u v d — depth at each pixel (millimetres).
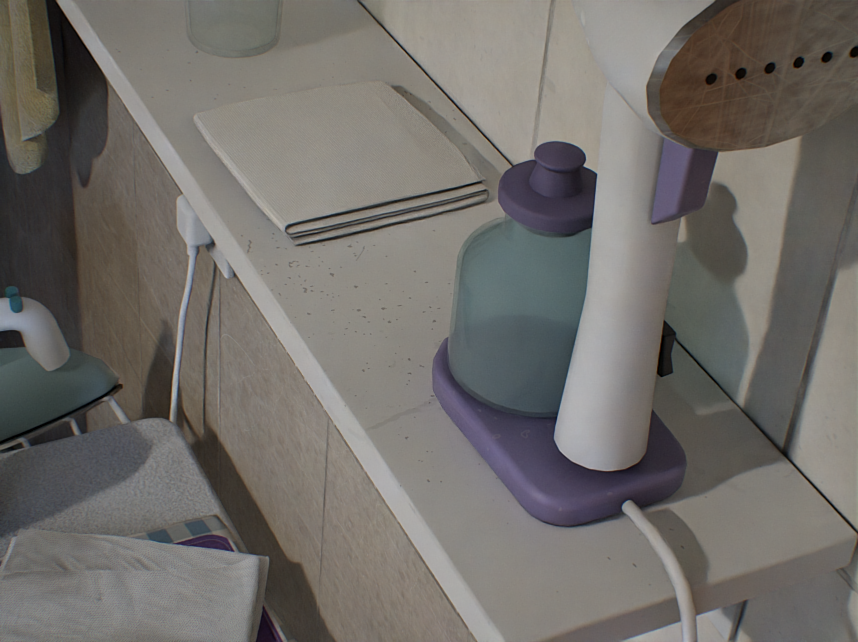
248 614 1417
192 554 1483
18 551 1477
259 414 1541
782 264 764
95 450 1598
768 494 767
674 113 565
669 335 721
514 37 946
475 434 768
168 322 1762
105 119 1816
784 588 819
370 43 1081
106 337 2040
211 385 1665
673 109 563
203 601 1439
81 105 1900
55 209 2144
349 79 1042
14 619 1406
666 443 766
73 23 1104
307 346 828
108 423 2134
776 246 765
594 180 745
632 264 675
